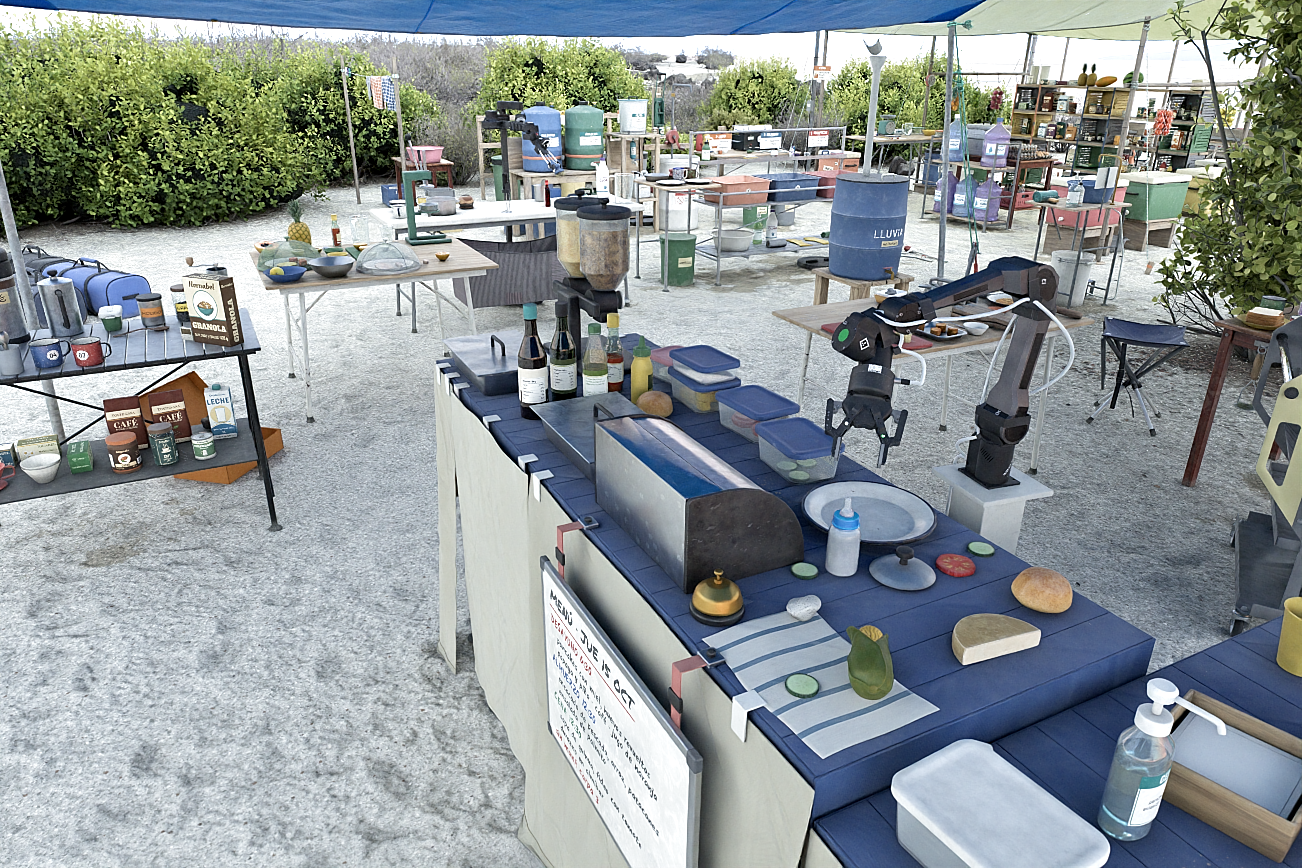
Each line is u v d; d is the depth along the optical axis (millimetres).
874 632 1239
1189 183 8960
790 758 1104
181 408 3446
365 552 3321
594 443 1656
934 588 1442
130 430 3381
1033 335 1631
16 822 2148
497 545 2155
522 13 3779
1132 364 5443
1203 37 4897
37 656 2735
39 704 2535
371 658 2741
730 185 7001
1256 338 3539
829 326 3541
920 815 983
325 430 4384
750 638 1312
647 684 1449
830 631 1329
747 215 9580
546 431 1970
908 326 1517
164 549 3327
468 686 2624
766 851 1175
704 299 6802
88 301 6138
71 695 2571
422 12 3662
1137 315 6496
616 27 4208
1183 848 1045
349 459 4076
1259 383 3153
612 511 1635
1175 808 1101
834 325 3555
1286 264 4535
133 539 3392
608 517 1653
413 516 3581
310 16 3664
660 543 1468
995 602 1407
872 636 1223
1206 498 3795
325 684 2627
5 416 4512
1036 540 3451
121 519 3536
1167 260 8284
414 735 2434
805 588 1439
